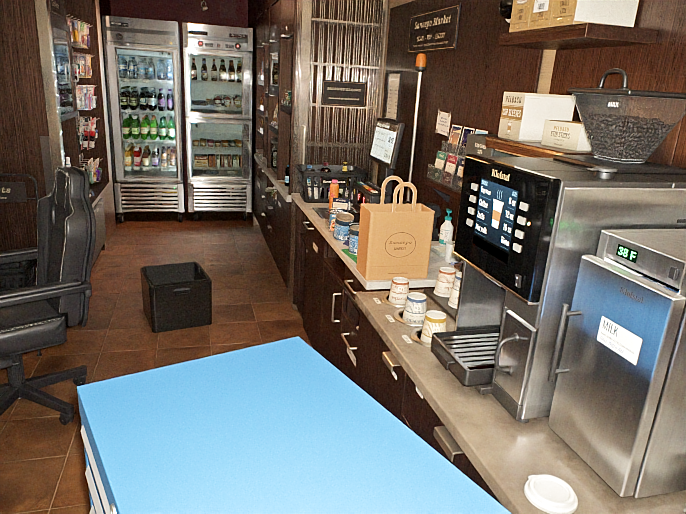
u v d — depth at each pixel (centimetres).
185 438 93.0
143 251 512.0
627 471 98.0
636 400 95.4
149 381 109.5
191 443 91.9
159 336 349.2
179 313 356.2
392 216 203.1
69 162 384.8
